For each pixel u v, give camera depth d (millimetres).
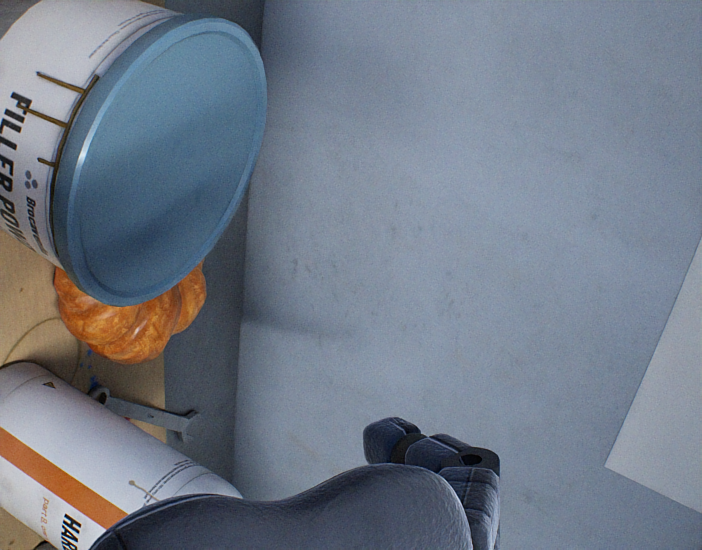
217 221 456
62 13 378
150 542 190
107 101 345
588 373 620
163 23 365
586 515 684
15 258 496
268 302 748
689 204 524
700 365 571
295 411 798
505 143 569
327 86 616
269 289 740
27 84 362
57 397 509
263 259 727
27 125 360
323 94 621
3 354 519
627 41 497
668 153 516
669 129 509
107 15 376
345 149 634
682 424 599
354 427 769
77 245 364
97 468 476
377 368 721
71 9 380
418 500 217
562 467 673
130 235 397
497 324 640
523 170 572
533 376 646
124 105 356
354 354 726
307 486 842
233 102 424
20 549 613
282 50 620
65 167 348
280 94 640
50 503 476
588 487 670
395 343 698
